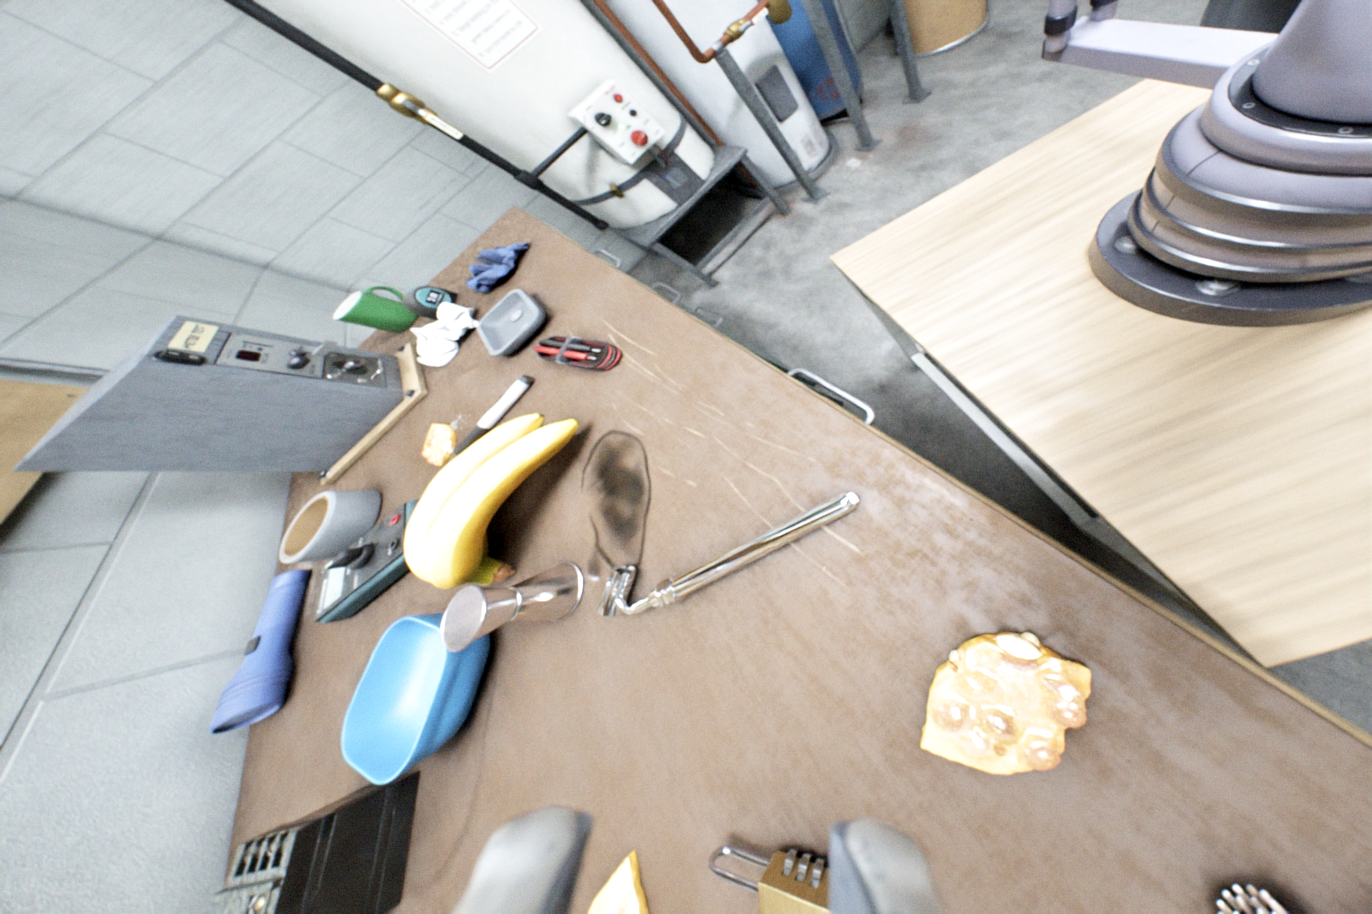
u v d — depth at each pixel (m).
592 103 1.001
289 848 0.236
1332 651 0.613
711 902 0.192
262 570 0.520
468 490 0.307
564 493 0.371
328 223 1.293
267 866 0.240
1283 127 0.211
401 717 0.306
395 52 0.848
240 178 1.130
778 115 1.504
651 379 0.400
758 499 0.286
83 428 0.410
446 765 0.285
